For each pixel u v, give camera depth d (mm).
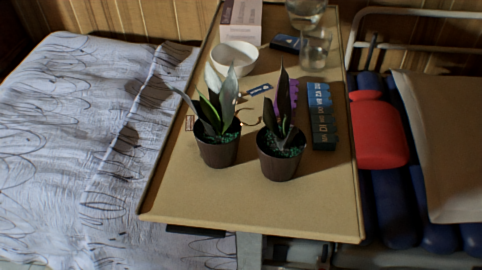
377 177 1096
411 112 1201
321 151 730
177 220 621
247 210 632
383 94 1373
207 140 650
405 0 1372
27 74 1299
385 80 1469
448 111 1102
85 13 1575
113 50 1384
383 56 1547
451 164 999
